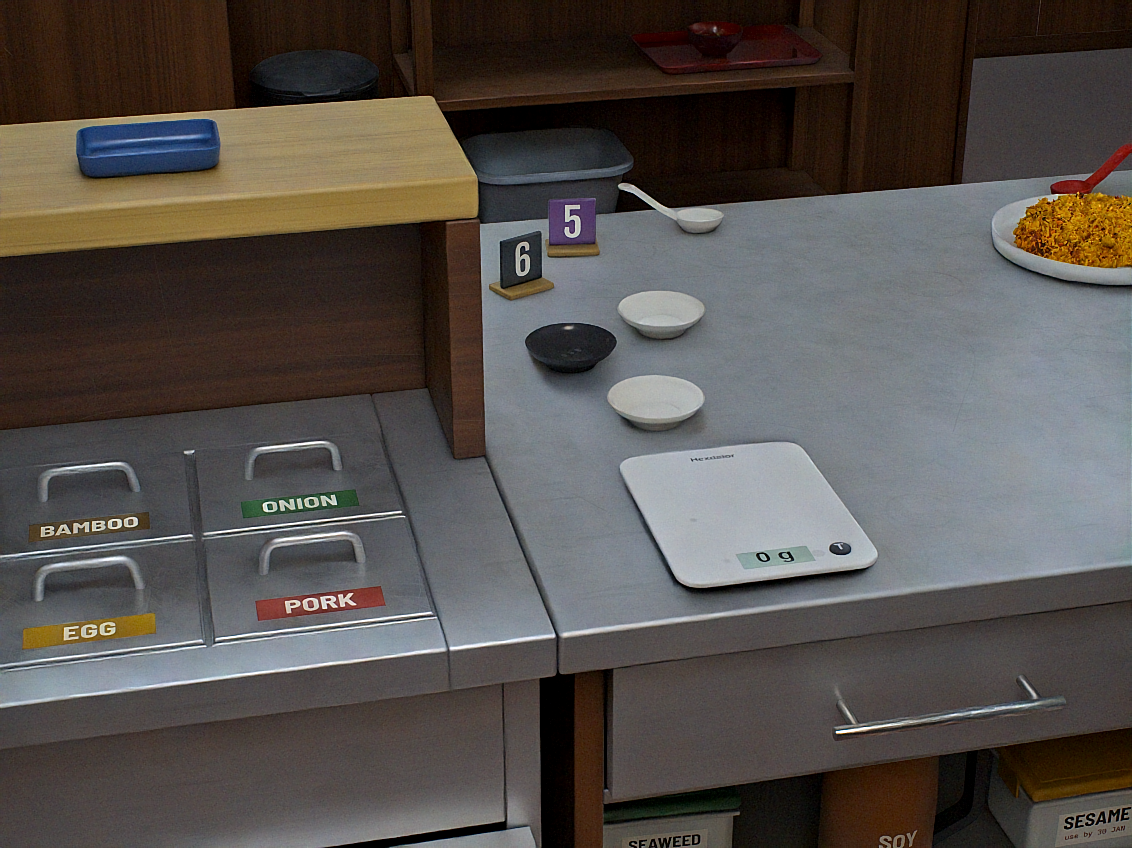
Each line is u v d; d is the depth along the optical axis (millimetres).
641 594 1512
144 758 1451
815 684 1551
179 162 1598
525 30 4181
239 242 1748
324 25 4078
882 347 1933
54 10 3559
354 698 1445
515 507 1639
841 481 1679
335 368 1825
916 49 4408
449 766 1518
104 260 1727
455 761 1517
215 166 1622
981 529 1602
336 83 3848
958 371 1881
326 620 1474
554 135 4240
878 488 1667
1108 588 1561
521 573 1541
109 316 1751
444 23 4134
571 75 3947
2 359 1747
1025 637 1578
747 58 4041
